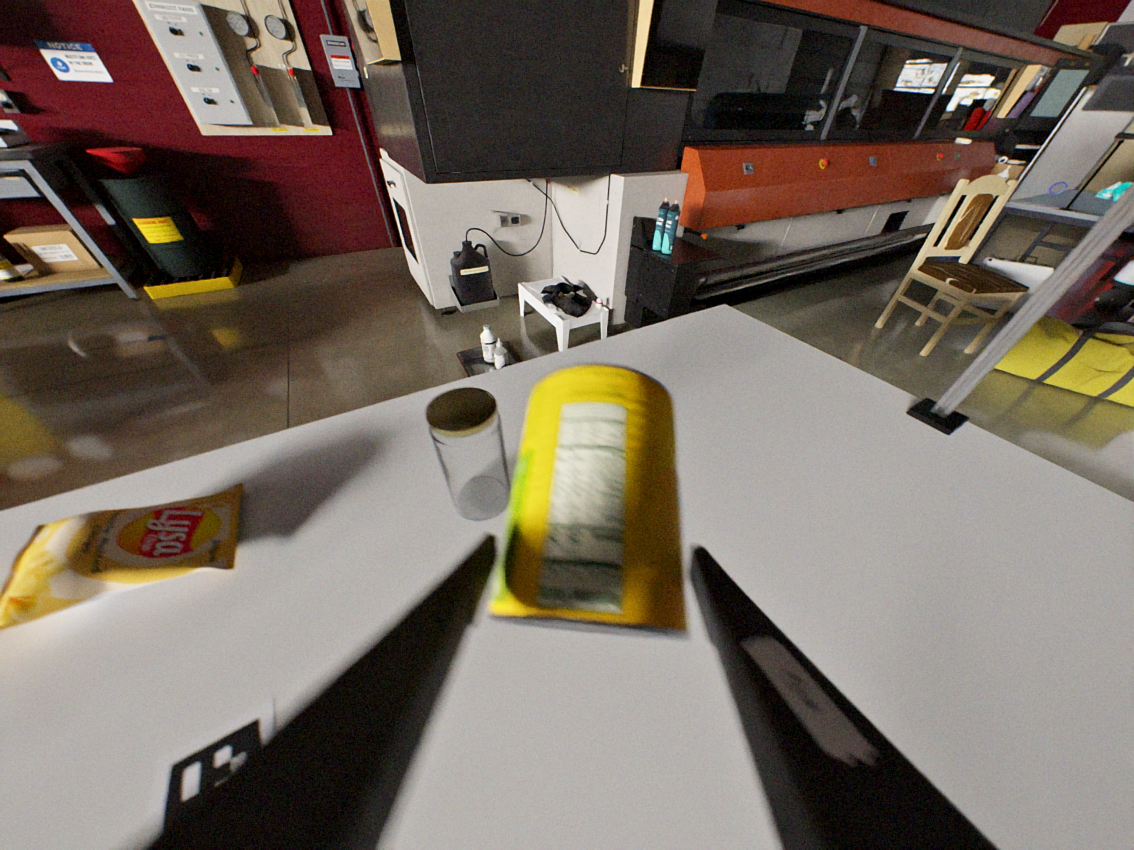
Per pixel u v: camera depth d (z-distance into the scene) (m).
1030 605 0.358
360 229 3.533
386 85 1.560
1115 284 3.003
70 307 2.552
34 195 2.179
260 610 0.333
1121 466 1.697
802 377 0.651
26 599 0.292
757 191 2.141
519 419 0.542
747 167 2.067
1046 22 6.468
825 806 0.060
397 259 3.498
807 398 0.604
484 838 0.235
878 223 3.559
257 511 0.411
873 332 2.652
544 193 2.411
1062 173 3.237
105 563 0.320
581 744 0.271
